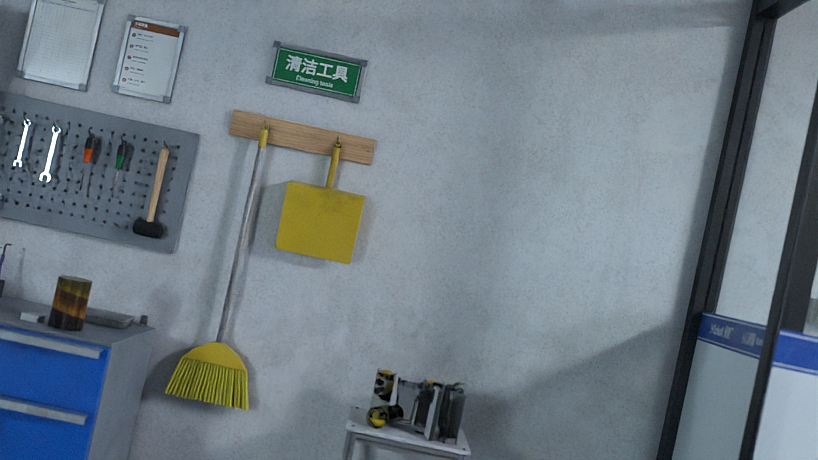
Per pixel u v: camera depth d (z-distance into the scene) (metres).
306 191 2.718
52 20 2.791
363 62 2.801
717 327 2.634
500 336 2.820
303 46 2.814
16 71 2.781
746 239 2.836
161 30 2.797
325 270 2.811
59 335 2.355
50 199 2.776
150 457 2.796
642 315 2.828
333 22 2.816
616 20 2.833
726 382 2.483
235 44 2.810
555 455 2.820
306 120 2.813
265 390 2.805
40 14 2.790
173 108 2.805
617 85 2.832
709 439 2.516
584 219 2.827
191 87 2.807
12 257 2.793
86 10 2.793
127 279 2.799
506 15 2.827
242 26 2.811
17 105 2.776
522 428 2.819
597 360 2.825
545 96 2.827
